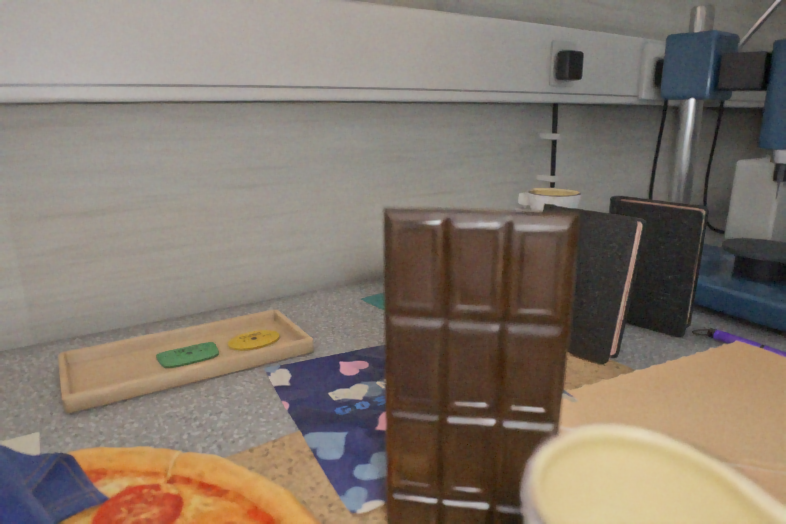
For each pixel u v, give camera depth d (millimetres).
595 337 453
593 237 455
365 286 666
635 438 136
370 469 320
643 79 819
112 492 290
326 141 618
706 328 536
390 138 664
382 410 384
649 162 973
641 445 136
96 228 509
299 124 596
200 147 544
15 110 452
